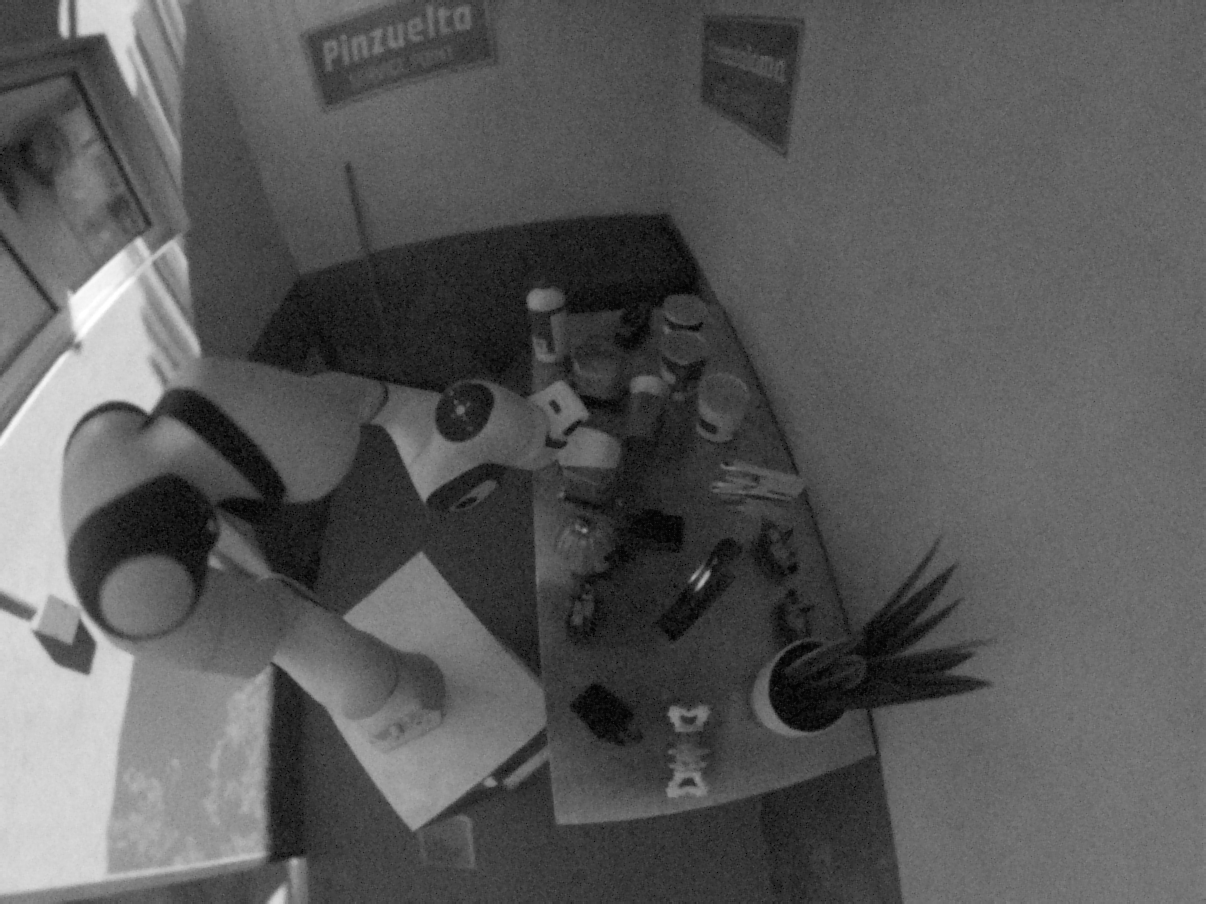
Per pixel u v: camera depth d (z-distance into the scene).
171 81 0.618
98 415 0.189
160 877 0.401
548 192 1.575
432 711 0.666
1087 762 0.176
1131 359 0.173
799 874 0.742
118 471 0.163
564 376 1.089
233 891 0.761
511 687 0.726
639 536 0.800
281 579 0.445
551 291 0.968
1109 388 0.200
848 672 0.359
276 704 1.155
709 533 0.827
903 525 0.548
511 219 1.652
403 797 0.584
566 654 0.702
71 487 0.142
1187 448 0.130
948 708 0.403
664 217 1.711
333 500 1.909
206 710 0.815
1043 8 0.127
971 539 0.401
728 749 0.587
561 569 0.796
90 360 0.582
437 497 0.506
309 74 0.960
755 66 0.670
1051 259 0.235
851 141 0.490
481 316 2.029
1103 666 0.190
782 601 0.735
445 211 1.571
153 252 0.817
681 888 0.948
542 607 0.753
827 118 0.524
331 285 1.729
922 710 0.458
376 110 1.158
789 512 0.843
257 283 1.322
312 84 0.995
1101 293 0.190
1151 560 0.159
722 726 0.612
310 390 0.306
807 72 0.520
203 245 0.975
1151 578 0.157
